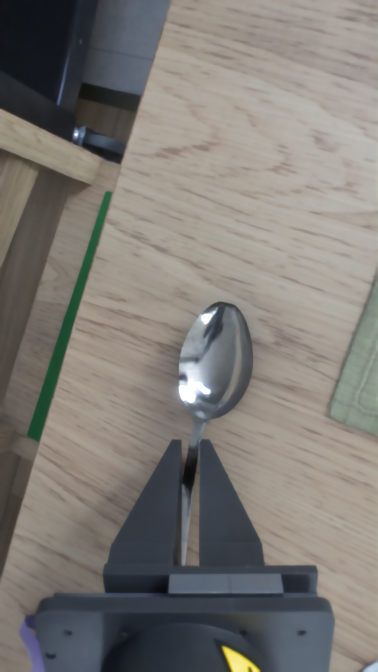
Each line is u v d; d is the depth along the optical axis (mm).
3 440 689
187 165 280
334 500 258
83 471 312
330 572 260
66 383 314
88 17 961
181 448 274
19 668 337
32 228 1233
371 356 248
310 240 258
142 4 1106
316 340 259
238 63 268
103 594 187
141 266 293
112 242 299
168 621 175
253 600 177
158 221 288
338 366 255
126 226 295
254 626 175
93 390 308
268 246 266
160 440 292
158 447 293
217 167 274
